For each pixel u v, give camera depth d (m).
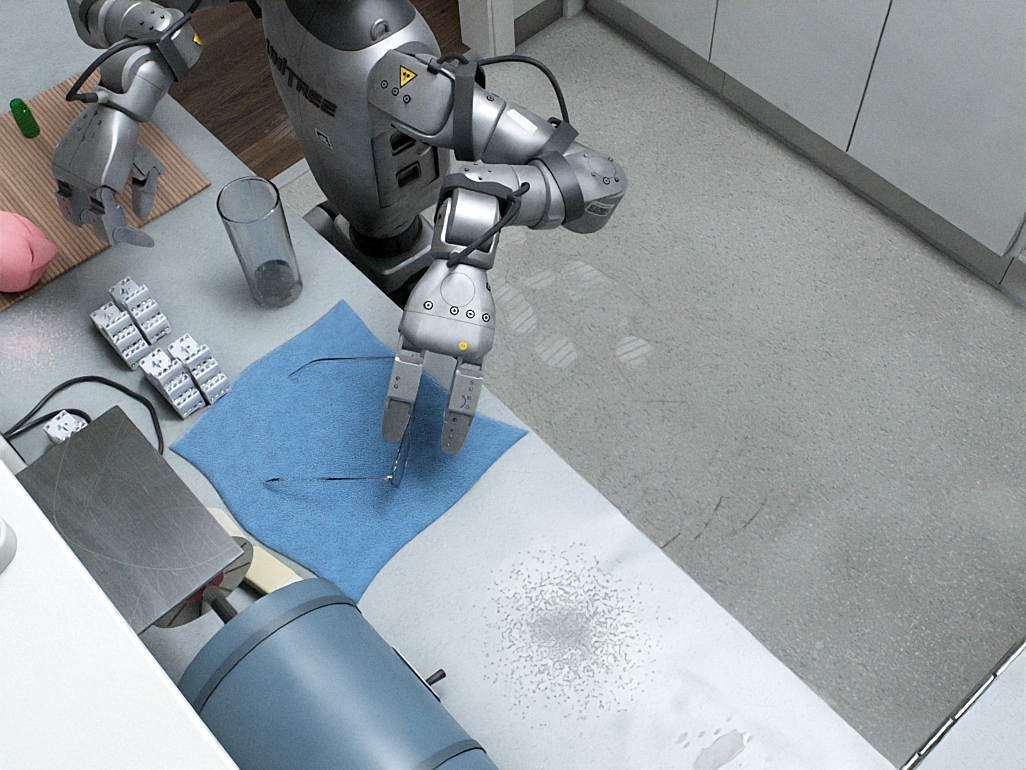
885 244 2.433
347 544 1.120
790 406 2.236
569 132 1.176
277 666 0.823
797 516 2.114
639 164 2.580
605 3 2.792
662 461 2.185
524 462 1.160
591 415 2.244
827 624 2.004
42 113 1.442
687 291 2.391
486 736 1.018
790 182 2.534
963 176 2.164
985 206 2.167
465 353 1.057
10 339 1.267
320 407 1.203
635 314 2.365
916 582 2.038
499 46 2.729
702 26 2.471
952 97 2.071
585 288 2.405
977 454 2.165
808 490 2.140
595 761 1.003
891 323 2.328
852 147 2.344
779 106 2.437
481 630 1.070
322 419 1.195
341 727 0.799
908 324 2.325
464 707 1.033
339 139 1.243
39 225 1.346
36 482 0.861
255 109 2.719
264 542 1.124
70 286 1.302
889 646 1.979
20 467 1.138
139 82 1.125
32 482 0.861
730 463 2.177
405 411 1.072
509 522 1.126
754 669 1.040
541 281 2.420
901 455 2.171
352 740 0.794
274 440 1.185
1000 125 2.028
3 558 0.380
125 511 0.845
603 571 1.095
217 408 1.207
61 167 1.140
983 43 1.952
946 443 2.180
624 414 2.242
